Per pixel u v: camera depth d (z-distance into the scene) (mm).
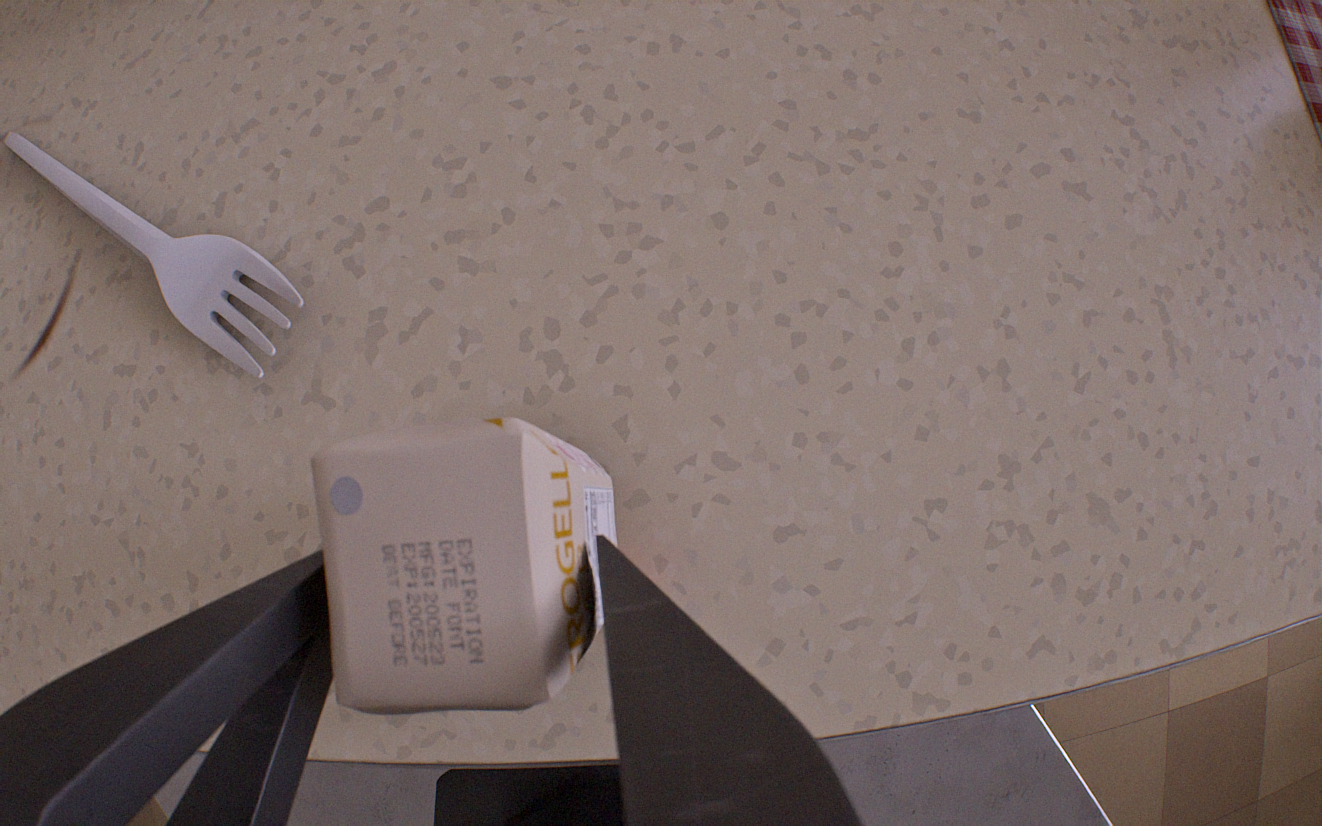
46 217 210
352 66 213
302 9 217
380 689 90
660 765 59
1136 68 213
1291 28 216
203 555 196
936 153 208
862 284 204
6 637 193
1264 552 194
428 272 205
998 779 336
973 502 197
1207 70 213
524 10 215
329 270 206
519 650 91
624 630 84
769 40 213
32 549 197
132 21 219
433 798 338
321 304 204
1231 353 201
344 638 92
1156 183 208
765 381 201
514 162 209
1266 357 201
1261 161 209
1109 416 199
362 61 214
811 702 191
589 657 193
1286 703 905
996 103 210
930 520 197
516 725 191
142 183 210
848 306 203
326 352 203
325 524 94
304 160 210
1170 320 202
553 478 101
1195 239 206
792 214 206
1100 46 214
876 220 206
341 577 93
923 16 214
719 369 201
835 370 201
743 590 195
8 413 202
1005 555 195
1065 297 203
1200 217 206
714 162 208
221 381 202
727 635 194
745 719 65
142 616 194
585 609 106
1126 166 208
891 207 206
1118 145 209
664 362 202
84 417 201
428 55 213
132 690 64
